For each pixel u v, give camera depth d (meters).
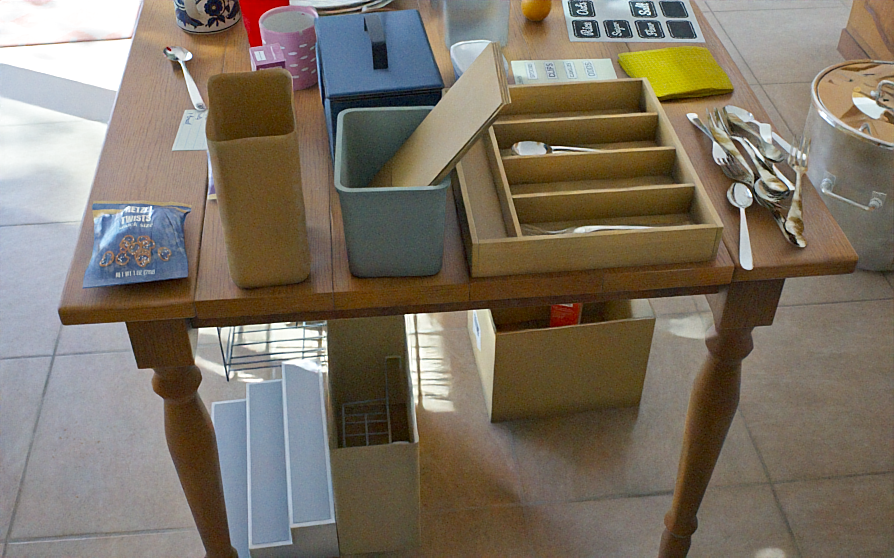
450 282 1.146
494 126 1.310
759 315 1.297
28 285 2.279
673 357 2.091
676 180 1.272
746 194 1.256
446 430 1.950
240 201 1.058
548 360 1.869
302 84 1.460
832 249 1.184
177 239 1.164
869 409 1.977
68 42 3.142
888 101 2.180
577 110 1.405
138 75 1.504
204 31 1.593
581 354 1.871
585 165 1.266
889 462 1.877
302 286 1.143
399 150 1.199
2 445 1.929
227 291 1.138
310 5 1.475
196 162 1.330
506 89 1.039
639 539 1.759
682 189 1.205
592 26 1.604
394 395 1.990
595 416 1.973
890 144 2.059
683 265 1.164
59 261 2.342
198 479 1.419
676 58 1.502
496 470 1.876
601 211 1.214
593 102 1.399
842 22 3.205
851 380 2.036
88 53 3.091
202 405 1.364
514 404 1.935
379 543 1.730
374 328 1.869
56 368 2.083
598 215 1.218
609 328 1.837
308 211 1.247
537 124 1.315
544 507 1.813
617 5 1.660
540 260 1.144
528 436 1.937
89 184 2.571
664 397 2.008
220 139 1.158
